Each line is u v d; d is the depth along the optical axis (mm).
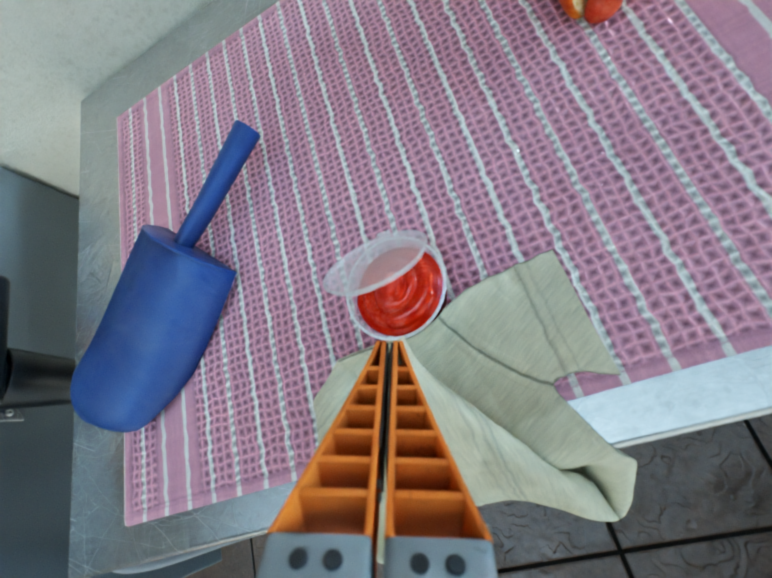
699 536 779
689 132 217
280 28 379
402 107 299
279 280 306
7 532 432
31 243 562
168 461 306
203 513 286
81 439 356
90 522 327
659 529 804
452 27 298
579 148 238
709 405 188
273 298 304
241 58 392
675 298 201
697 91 220
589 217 227
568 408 206
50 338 538
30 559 441
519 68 267
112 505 322
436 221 265
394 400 141
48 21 436
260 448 276
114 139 455
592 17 242
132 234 394
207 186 313
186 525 289
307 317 287
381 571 993
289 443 268
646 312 204
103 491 330
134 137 434
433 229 264
